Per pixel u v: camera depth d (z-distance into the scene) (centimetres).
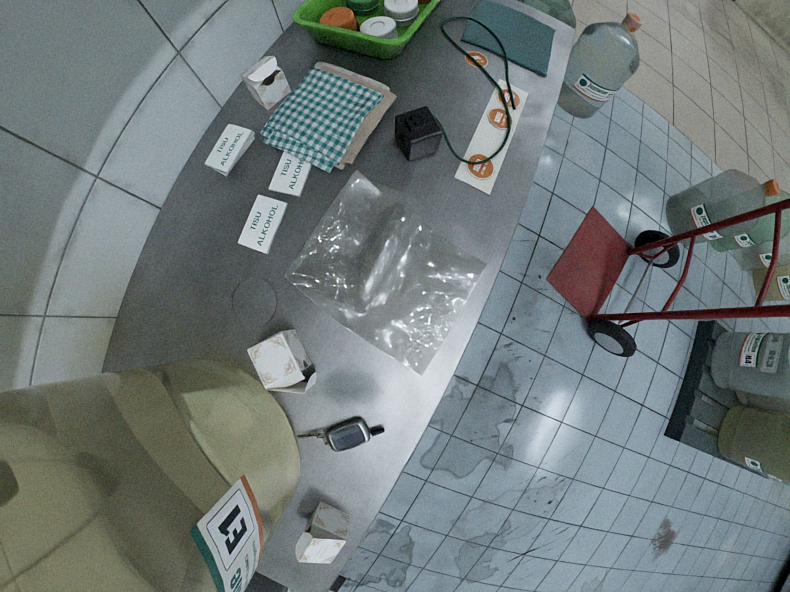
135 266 37.5
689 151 105.6
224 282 37.2
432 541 90.5
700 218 82.7
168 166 36.2
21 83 12.6
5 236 16.5
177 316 36.8
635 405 94.6
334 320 36.7
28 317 21.5
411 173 38.4
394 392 35.9
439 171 38.4
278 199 38.2
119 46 19.4
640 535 88.0
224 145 37.2
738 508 86.3
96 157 24.1
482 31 40.9
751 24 123.3
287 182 37.8
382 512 92.0
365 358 36.3
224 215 38.1
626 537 88.2
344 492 34.6
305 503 34.4
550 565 88.1
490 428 94.8
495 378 96.4
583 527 89.7
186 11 23.9
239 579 15.1
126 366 36.1
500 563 88.9
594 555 87.9
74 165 21.7
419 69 40.2
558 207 101.9
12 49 10.6
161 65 25.8
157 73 26.0
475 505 92.0
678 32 115.8
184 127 35.3
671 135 106.2
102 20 16.0
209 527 14.4
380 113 37.4
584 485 91.8
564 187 102.7
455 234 37.6
